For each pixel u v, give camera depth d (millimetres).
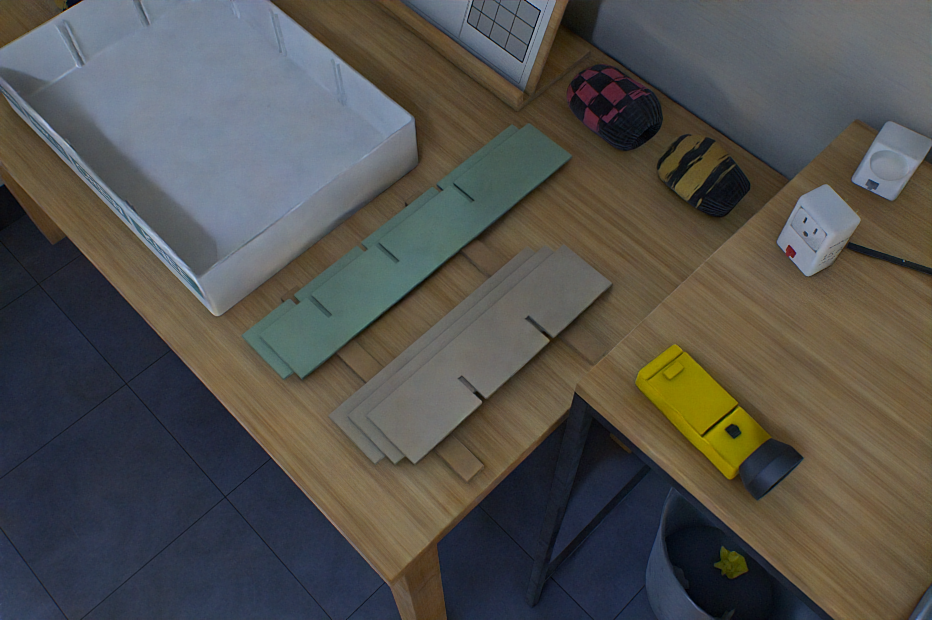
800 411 725
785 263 793
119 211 932
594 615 1477
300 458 836
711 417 697
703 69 1006
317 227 934
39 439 1639
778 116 968
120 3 1061
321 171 995
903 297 775
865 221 814
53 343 1734
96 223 969
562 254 919
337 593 1499
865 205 822
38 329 1750
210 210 971
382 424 831
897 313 767
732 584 1496
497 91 1041
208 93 1052
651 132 994
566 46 1074
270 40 1089
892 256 789
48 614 1490
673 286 922
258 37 1095
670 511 1383
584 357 879
